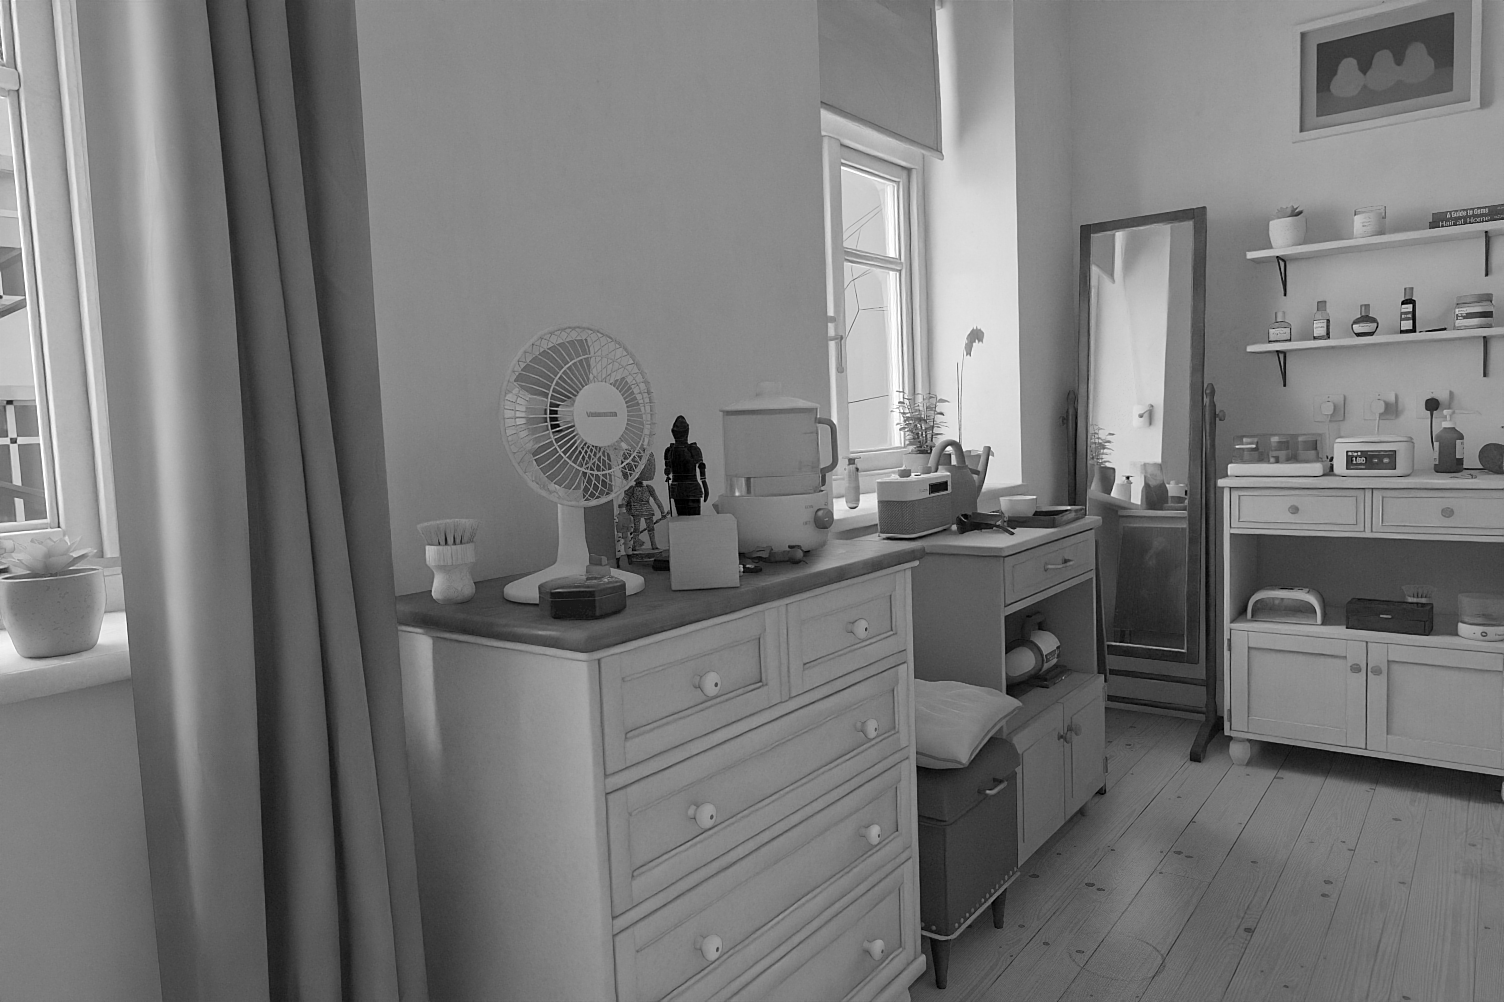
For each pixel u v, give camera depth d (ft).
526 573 4.909
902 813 5.414
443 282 4.636
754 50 6.505
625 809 3.693
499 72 4.872
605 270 5.465
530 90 5.028
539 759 3.726
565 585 3.650
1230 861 7.464
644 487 5.214
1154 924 6.599
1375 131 9.455
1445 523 8.245
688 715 3.992
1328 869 7.274
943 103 10.375
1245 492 9.155
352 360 3.666
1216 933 6.456
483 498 4.837
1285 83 9.876
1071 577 7.818
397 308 4.446
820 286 7.173
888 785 5.280
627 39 5.572
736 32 6.351
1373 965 6.020
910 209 10.487
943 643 7.032
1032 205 10.326
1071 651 8.420
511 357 4.959
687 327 6.019
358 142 3.645
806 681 4.641
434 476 4.614
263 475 3.413
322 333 3.725
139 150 3.272
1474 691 8.239
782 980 4.526
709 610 3.957
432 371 4.596
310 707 3.494
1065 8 10.991
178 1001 3.531
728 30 6.286
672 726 3.895
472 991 4.127
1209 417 9.781
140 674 3.451
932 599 7.055
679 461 4.805
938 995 5.890
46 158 4.310
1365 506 8.582
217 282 3.190
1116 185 10.951
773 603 4.354
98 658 3.491
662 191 5.822
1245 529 9.179
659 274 5.813
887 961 5.327
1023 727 7.000
